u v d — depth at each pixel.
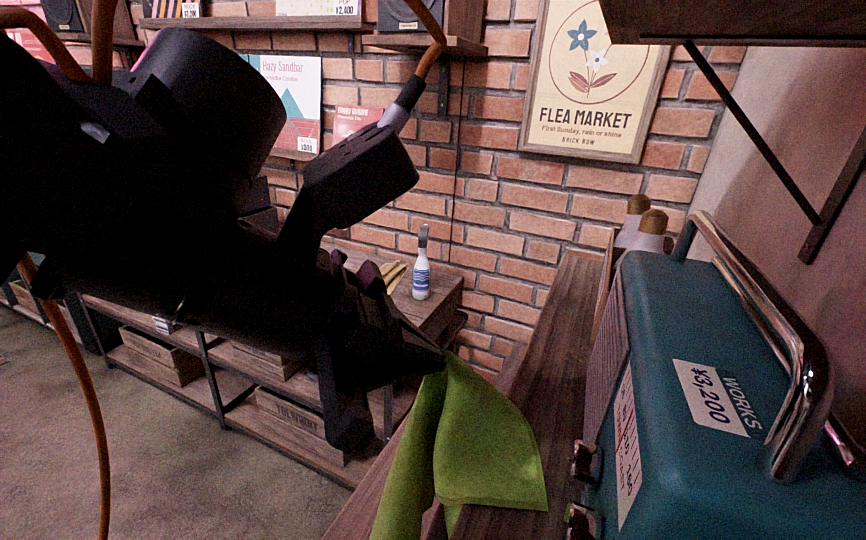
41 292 0.143
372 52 1.155
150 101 0.139
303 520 1.289
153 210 0.149
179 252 0.151
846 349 0.309
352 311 0.192
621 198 1.027
